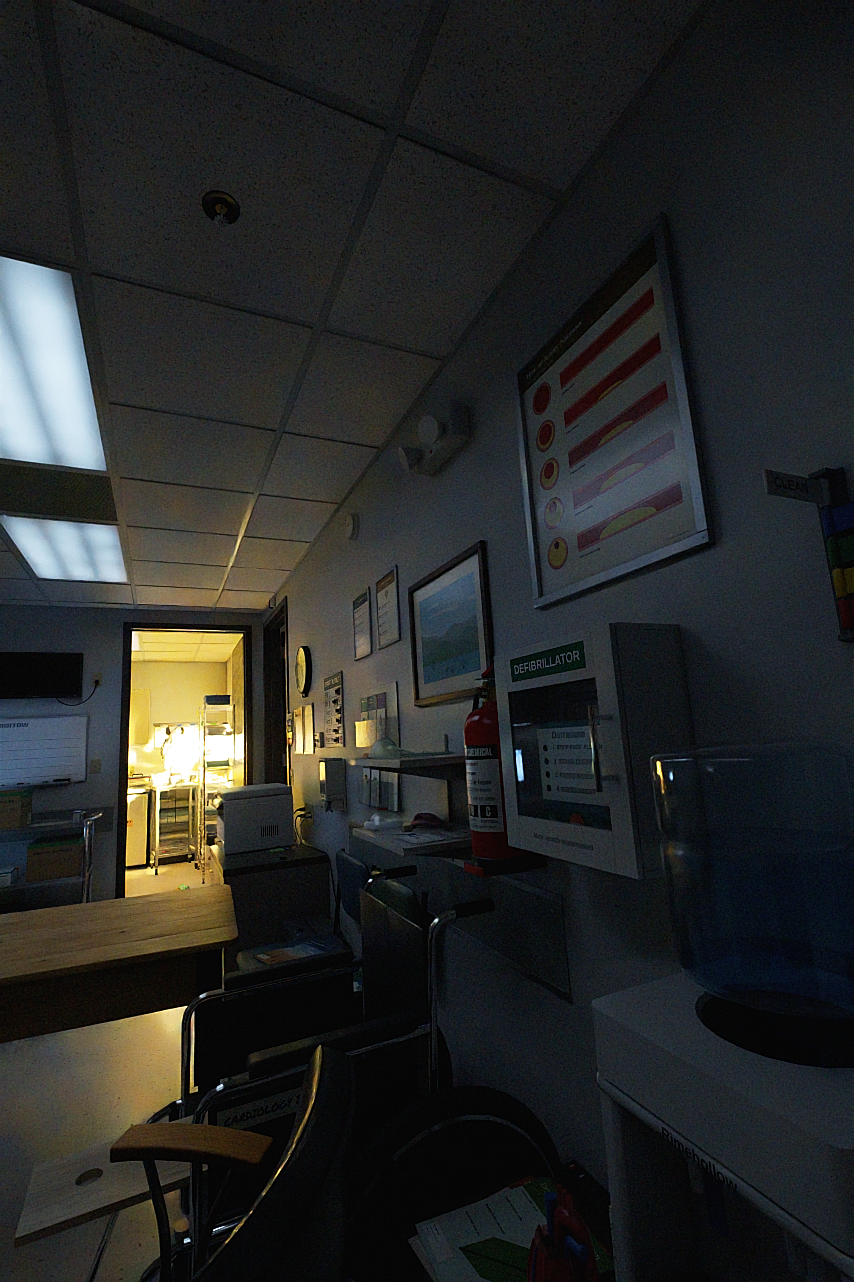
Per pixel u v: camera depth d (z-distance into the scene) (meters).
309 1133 0.650
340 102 1.114
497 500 1.611
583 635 1.029
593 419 1.248
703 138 1.009
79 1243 1.577
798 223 0.854
